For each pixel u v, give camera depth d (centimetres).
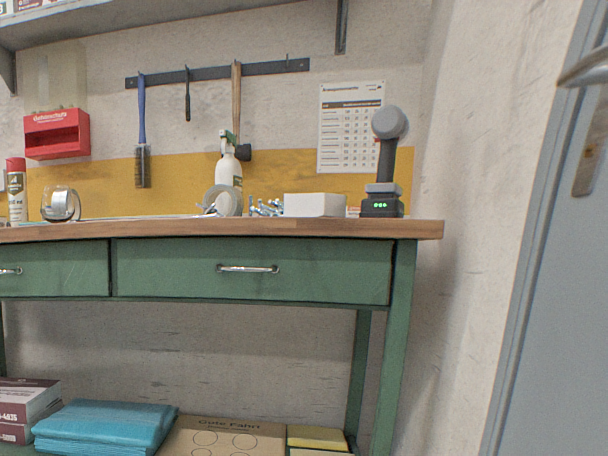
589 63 49.4
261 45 138.8
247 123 148.0
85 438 145.7
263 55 139.6
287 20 133.9
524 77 72.0
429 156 118.8
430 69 118.7
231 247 109.9
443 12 110.9
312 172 145.6
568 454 56.3
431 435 110.2
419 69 125.8
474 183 89.4
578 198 57.8
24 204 149.2
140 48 151.9
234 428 166.0
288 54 136.9
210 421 173.2
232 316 169.6
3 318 203.5
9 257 131.2
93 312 188.3
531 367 66.5
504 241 76.2
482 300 84.5
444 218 107.0
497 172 79.4
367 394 159.9
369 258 99.5
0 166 183.5
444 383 103.6
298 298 107.8
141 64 153.6
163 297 120.9
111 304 184.7
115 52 155.2
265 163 150.0
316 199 98.8
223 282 113.0
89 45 157.3
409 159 133.9
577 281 56.9
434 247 114.4
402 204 99.1
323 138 141.0
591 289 54.3
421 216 126.1
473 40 92.3
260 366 171.2
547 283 63.4
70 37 156.4
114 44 154.4
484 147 85.0
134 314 182.6
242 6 134.6
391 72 128.5
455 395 96.2
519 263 69.8
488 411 78.3
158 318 179.7
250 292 111.4
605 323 51.6
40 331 199.0
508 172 75.4
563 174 61.1
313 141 142.5
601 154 54.0
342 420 165.7
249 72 142.2
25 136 166.5
